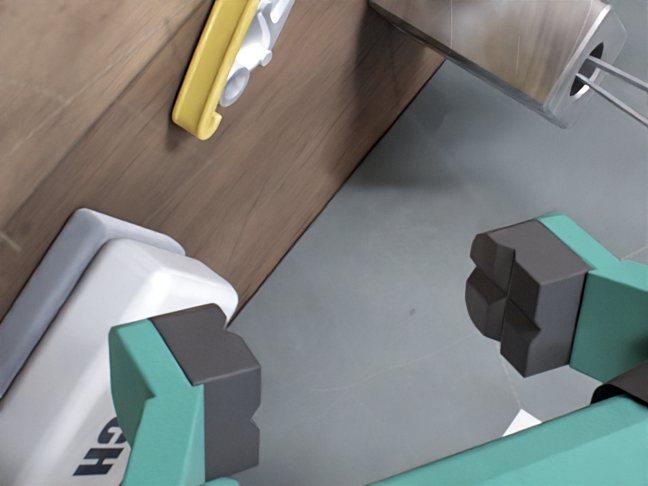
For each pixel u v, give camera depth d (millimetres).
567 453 136
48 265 278
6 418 272
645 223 383
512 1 331
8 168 253
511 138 400
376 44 367
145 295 270
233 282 372
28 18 233
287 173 363
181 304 281
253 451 164
